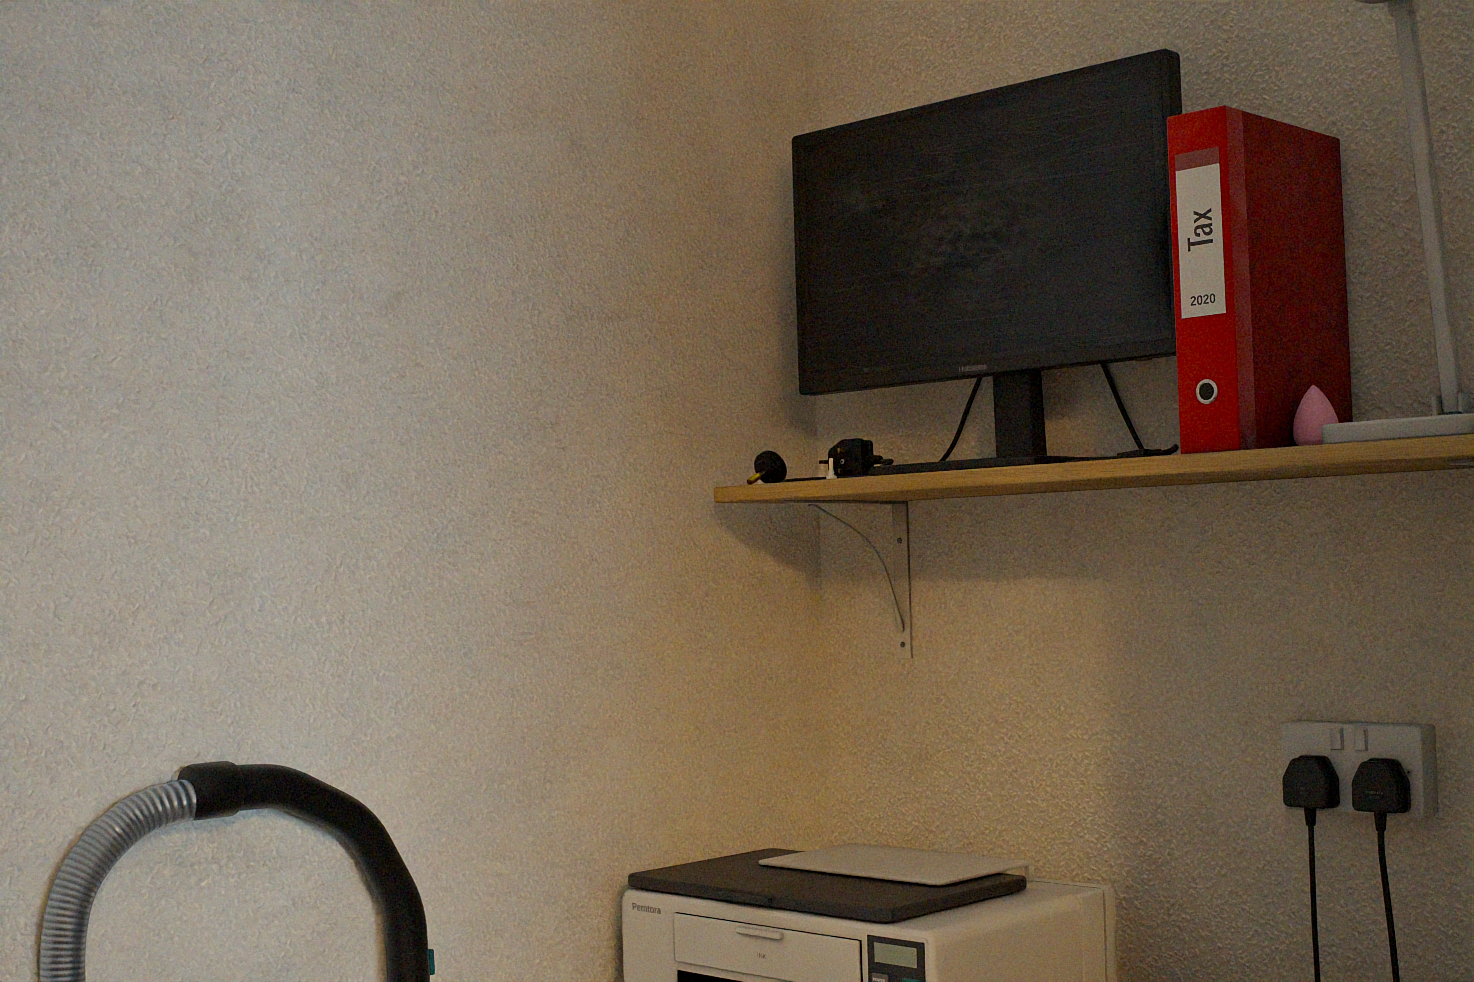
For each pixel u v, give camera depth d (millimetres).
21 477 1588
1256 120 1718
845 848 2088
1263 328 1707
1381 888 1807
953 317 2011
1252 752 1906
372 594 1840
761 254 2266
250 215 1762
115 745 1638
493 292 1968
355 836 1765
